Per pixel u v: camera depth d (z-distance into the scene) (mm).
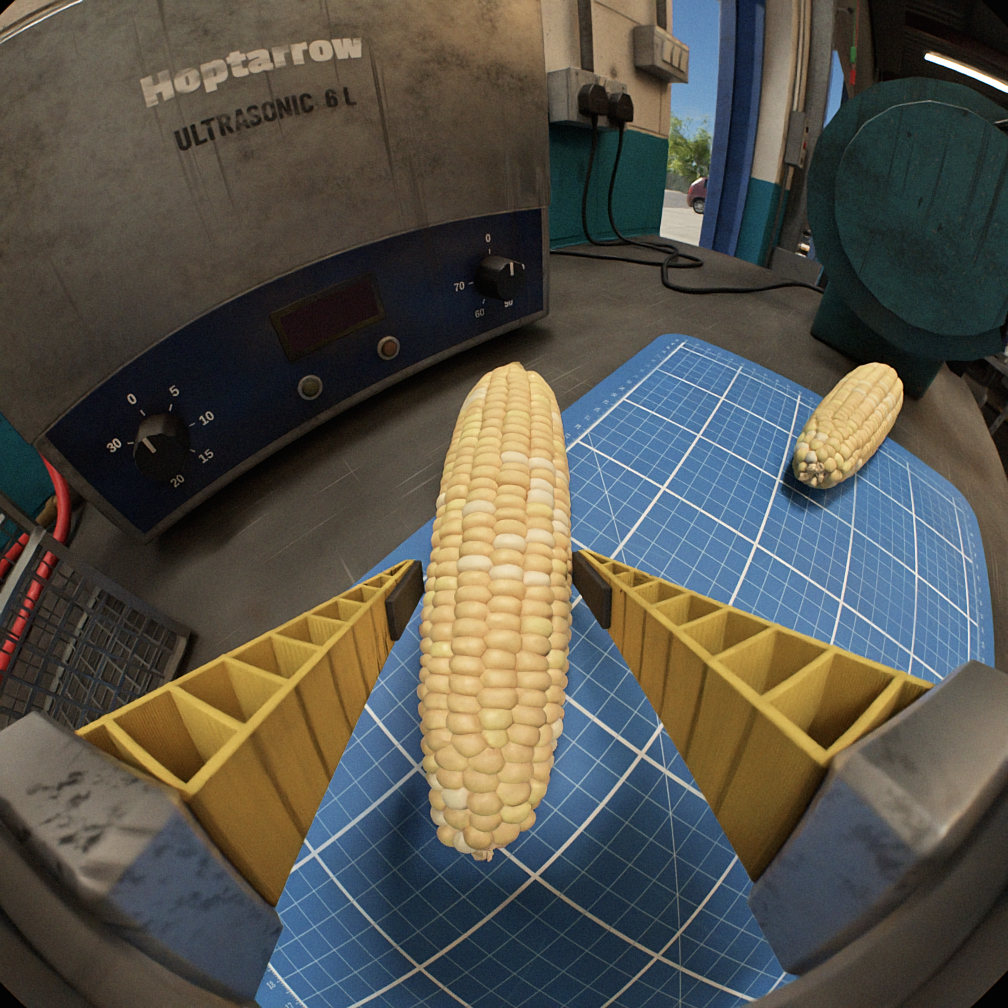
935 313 115
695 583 121
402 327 183
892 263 125
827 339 254
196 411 129
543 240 204
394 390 226
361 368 181
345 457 187
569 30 230
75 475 94
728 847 61
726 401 191
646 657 53
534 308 238
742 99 667
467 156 136
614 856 67
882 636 90
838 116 91
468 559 87
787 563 120
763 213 1002
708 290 329
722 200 1076
